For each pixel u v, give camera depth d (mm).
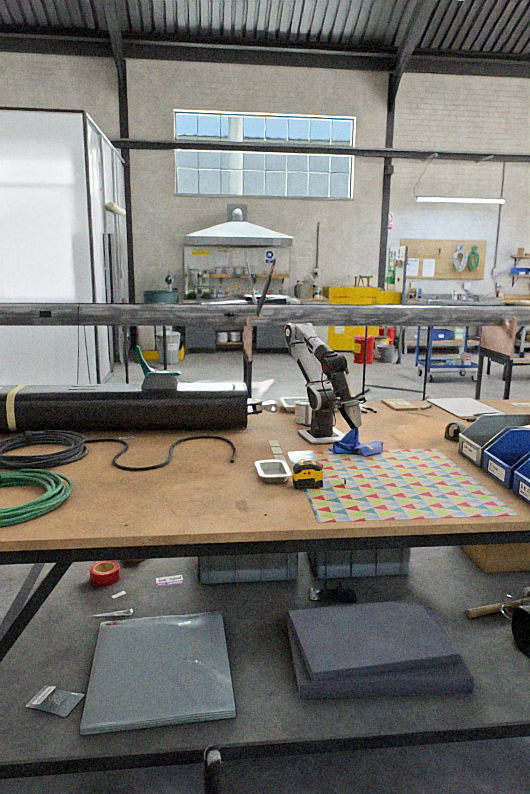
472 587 2189
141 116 9265
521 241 10407
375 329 9990
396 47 9210
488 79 9721
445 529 1356
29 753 1427
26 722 1523
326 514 1394
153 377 2030
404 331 10157
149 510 1407
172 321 5269
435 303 6394
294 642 1781
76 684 1662
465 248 10305
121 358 8667
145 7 8372
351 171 9898
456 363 7691
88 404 1966
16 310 5091
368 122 9664
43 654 1786
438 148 9883
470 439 1872
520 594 2147
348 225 10007
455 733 1532
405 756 1817
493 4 8580
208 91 9290
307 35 8993
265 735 1491
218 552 1340
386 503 1463
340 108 9567
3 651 1346
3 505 1424
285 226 9895
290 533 1315
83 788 1693
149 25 8669
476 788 1710
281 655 1796
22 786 1696
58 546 1261
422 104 9694
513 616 1875
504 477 1590
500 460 1612
